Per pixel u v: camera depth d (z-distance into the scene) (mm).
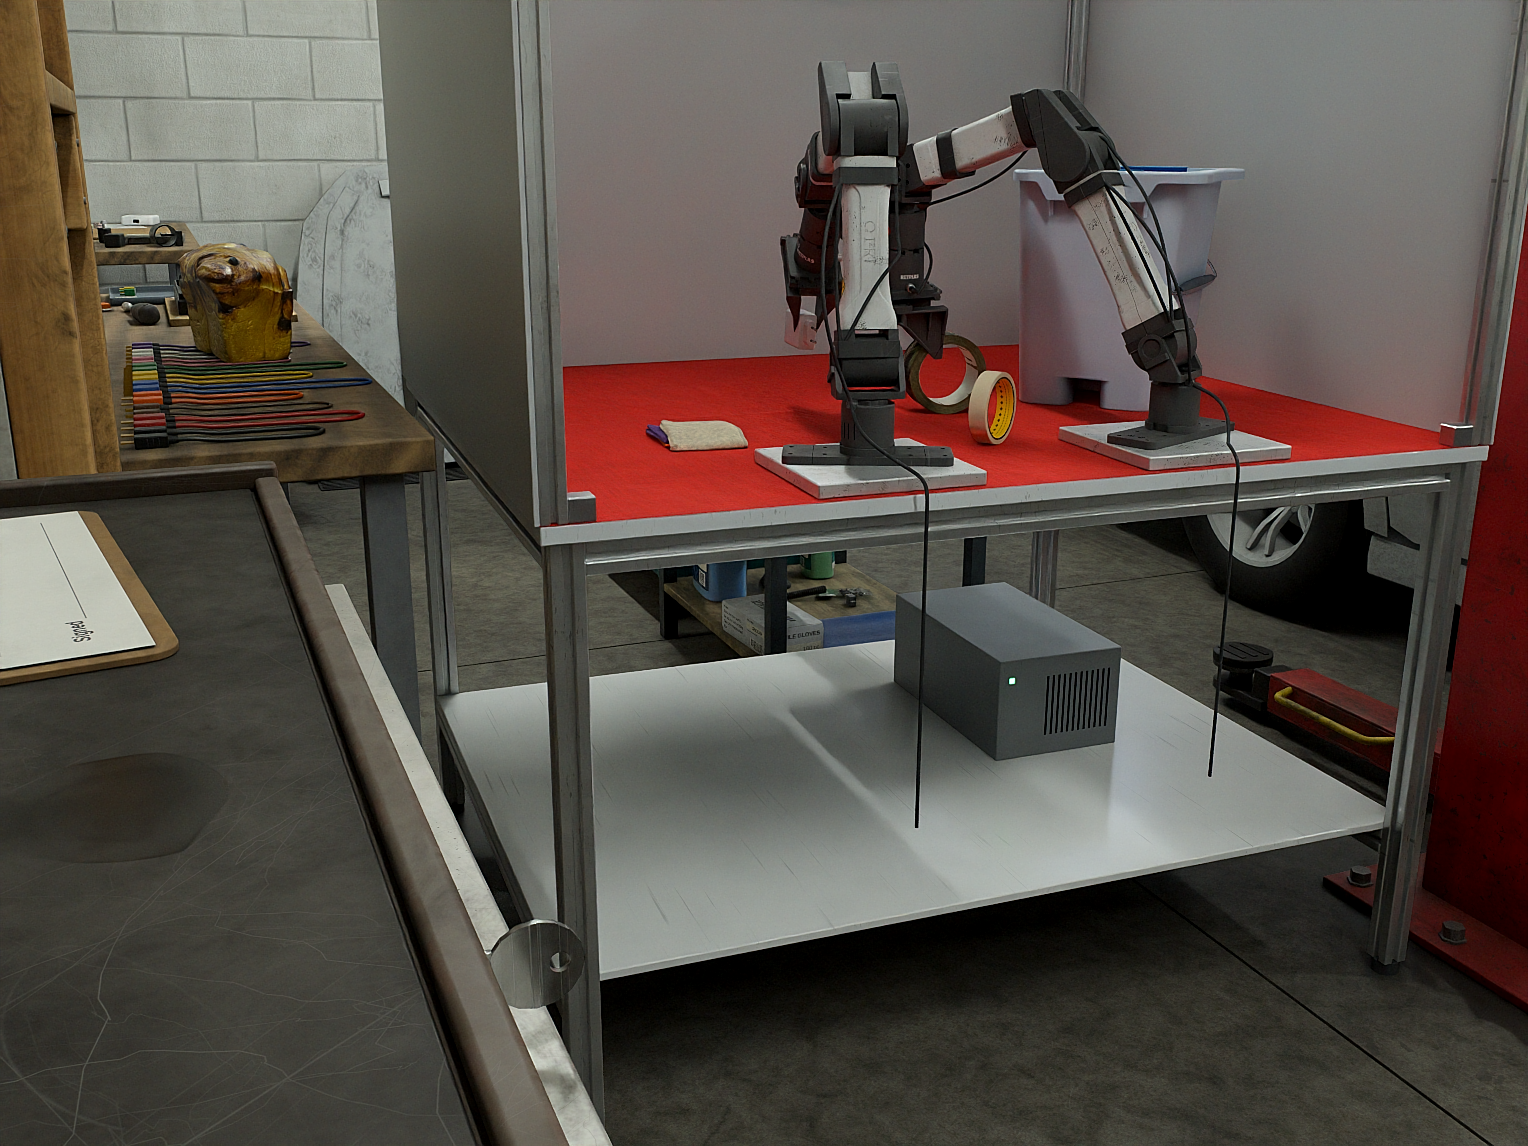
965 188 2735
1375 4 2049
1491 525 2180
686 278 2592
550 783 2235
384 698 607
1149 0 2526
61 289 781
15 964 317
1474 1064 1953
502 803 2167
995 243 2786
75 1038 291
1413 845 2104
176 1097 273
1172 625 3708
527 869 1973
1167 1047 1987
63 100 972
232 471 741
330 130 5204
